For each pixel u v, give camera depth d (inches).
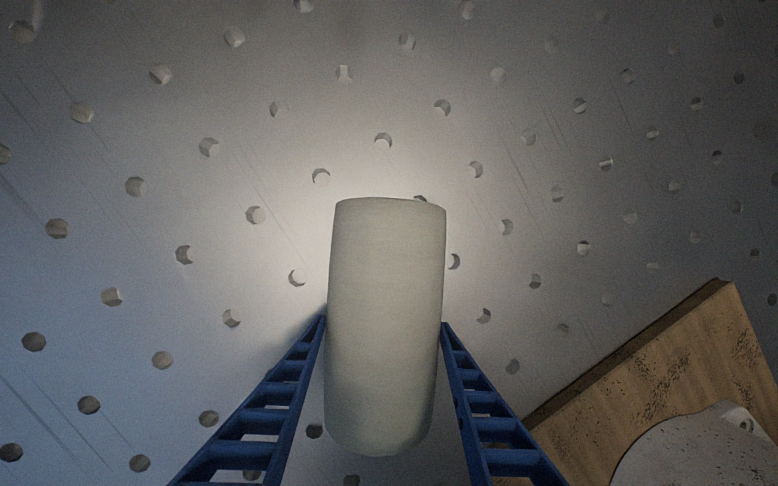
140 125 6.42
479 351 8.18
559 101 8.06
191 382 6.96
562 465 8.26
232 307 7.00
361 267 5.03
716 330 8.86
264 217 7.42
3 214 6.11
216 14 6.51
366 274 5.02
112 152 6.36
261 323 7.14
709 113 8.93
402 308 5.05
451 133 7.61
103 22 6.17
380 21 7.12
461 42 7.49
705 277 9.35
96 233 6.42
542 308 8.43
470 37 7.52
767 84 9.23
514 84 7.81
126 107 6.35
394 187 7.46
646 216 8.81
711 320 8.80
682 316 8.71
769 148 9.42
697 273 9.28
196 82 6.54
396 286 5.01
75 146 6.24
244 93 6.72
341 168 7.20
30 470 6.52
